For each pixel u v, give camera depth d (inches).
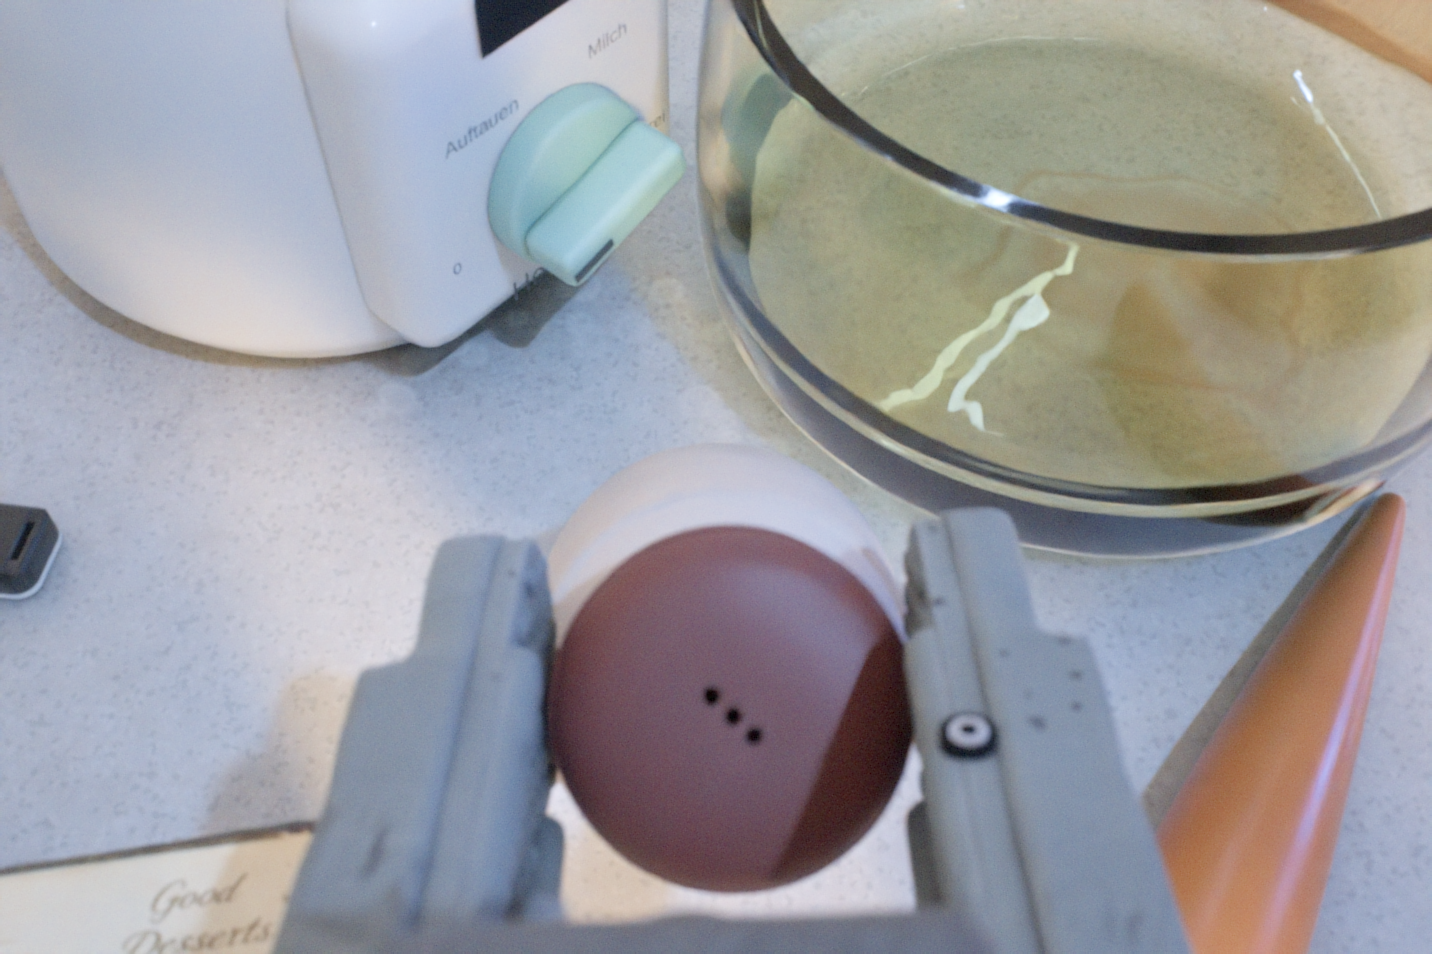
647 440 13.64
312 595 12.75
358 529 13.12
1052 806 5.00
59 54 11.19
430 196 11.70
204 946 7.60
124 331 14.39
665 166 12.32
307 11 10.61
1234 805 10.71
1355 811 11.63
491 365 14.14
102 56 11.09
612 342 14.29
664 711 6.25
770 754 6.25
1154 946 4.51
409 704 5.65
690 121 15.99
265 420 13.79
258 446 13.63
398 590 12.77
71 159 12.13
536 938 3.09
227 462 13.53
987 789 5.13
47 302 14.60
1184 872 10.41
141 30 10.87
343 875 4.96
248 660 12.41
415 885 4.90
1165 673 12.30
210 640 12.51
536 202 12.19
